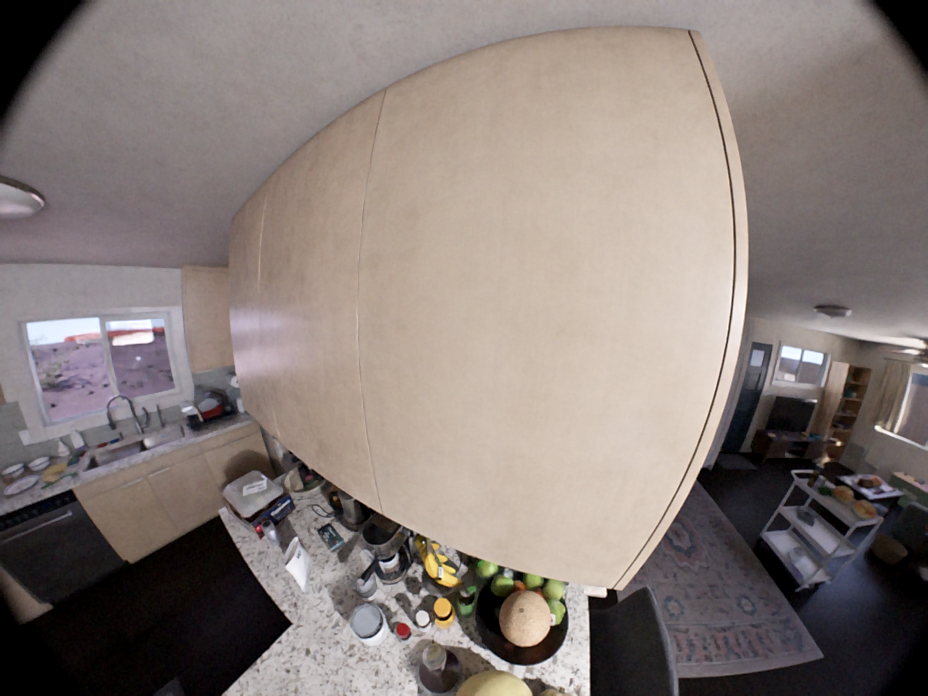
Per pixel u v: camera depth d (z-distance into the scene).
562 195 0.199
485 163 0.219
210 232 0.638
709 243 0.151
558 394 0.238
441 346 0.282
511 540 0.300
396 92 0.237
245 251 0.521
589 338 0.217
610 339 0.209
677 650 0.456
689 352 0.179
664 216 0.165
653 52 0.106
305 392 0.442
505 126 0.200
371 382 0.342
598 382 0.220
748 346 1.681
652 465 0.208
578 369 0.226
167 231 0.473
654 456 0.206
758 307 1.411
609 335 0.209
